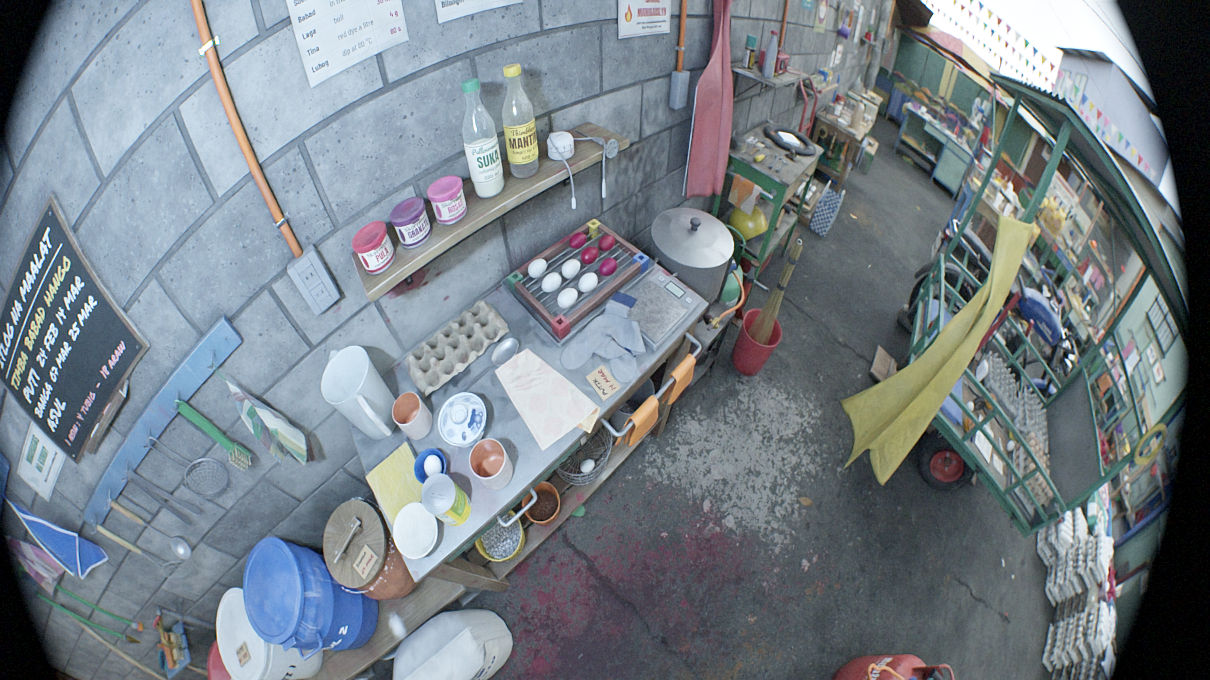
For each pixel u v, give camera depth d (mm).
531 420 803
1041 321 795
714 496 1422
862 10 2301
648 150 1225
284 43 337
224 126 324
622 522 1389
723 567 1241
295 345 646
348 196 595
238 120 334
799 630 1027
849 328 1901
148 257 278
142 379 318
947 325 821
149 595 331
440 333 929
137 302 276
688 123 1304
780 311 2001
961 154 2731
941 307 1000
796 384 1707
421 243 646
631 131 1104
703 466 1506
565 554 1321
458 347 895
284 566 615
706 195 1454
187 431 451
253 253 479
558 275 970
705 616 1134
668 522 1376
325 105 461
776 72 1239
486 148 642
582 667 1052
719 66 1077
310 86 419
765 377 1746
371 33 443
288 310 599
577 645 1105
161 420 368
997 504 1009
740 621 1100
